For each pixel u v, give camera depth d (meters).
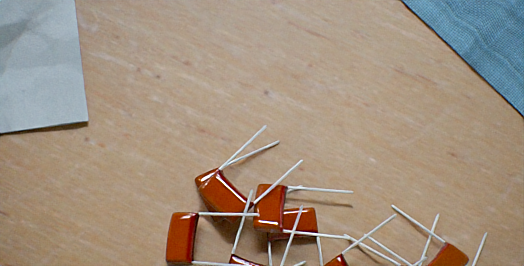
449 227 0.443
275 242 0.440
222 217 0.438
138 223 0.441
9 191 0.443
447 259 0.431
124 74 0.454
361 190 0.445
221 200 0.434
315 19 0.461
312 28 0.460
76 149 0.447
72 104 0.449
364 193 0.445
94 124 0.449
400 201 0.445
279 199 0.437
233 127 0.450
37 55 0.453
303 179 0.446
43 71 0.452
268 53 0.457
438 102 0.454
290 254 0.439
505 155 0.449
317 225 0.439
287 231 0.433
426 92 0.455
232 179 0.445
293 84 0.454
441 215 0.444
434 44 0.459
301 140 0.449
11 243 0.438
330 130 0.450
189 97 0.452
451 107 0.453
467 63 0.458
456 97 0.454
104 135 0.448
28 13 0.457
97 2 0.461
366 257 0.439
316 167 0.447
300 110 0.452
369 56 0.457
